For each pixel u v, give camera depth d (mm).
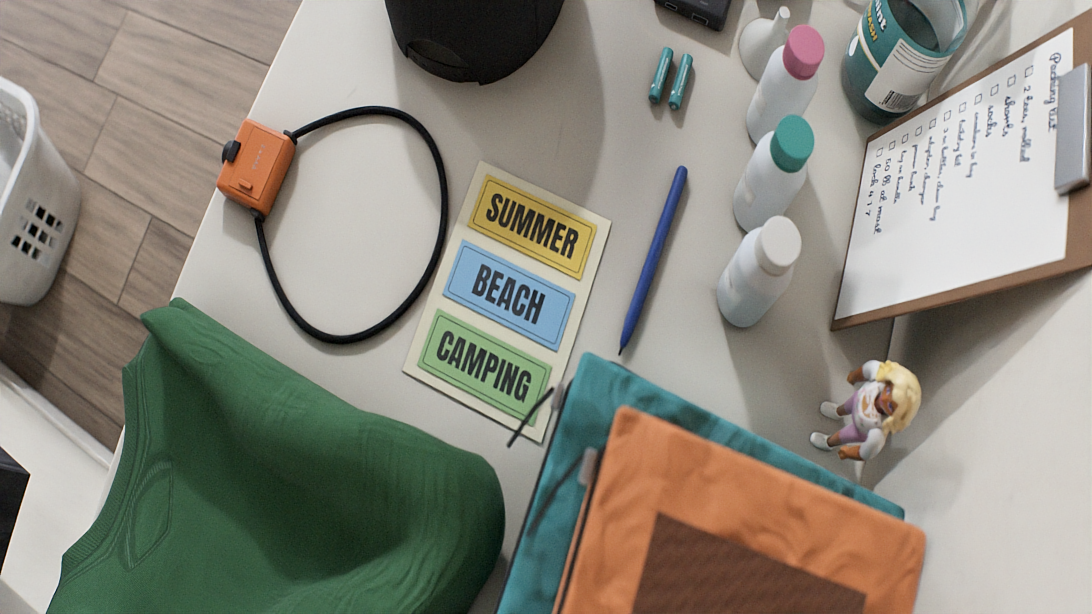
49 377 1300
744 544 311
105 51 1475
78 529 801
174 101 1432
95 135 1424
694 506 316
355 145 572
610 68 581
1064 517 274
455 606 454
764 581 307
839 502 314
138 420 510
